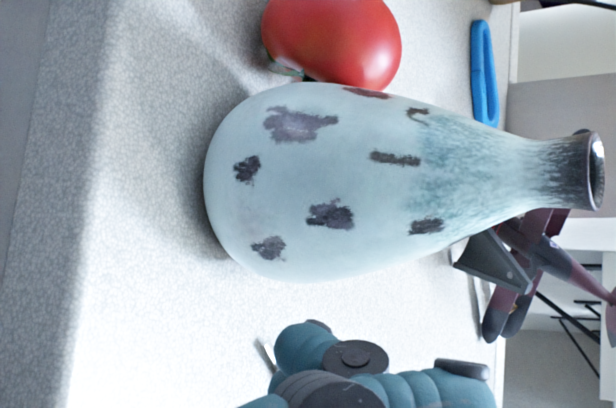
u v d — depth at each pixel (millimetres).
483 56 553
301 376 108
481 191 241
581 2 699
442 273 483
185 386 277
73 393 234
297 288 341
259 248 266
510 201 242
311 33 286
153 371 263
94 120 248
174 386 272
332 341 143
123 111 254
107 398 246
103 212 246
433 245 256
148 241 263
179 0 279
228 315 299
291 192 252
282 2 295
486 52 551
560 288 1009
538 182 236
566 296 1101
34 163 258
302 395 99
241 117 271
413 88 453
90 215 242
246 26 314
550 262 490
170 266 272
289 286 336
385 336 414
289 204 253
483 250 478
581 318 1448
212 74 294
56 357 233
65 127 254
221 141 271
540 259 492
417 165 243
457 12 516
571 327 1759
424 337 457
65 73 260
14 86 756
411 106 256
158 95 269
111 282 248
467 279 520
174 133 275
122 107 254
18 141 734
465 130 246
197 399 282
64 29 265
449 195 242
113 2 256
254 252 268
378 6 294
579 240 648
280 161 254
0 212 725
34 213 252
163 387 267
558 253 490
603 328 676
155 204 266
